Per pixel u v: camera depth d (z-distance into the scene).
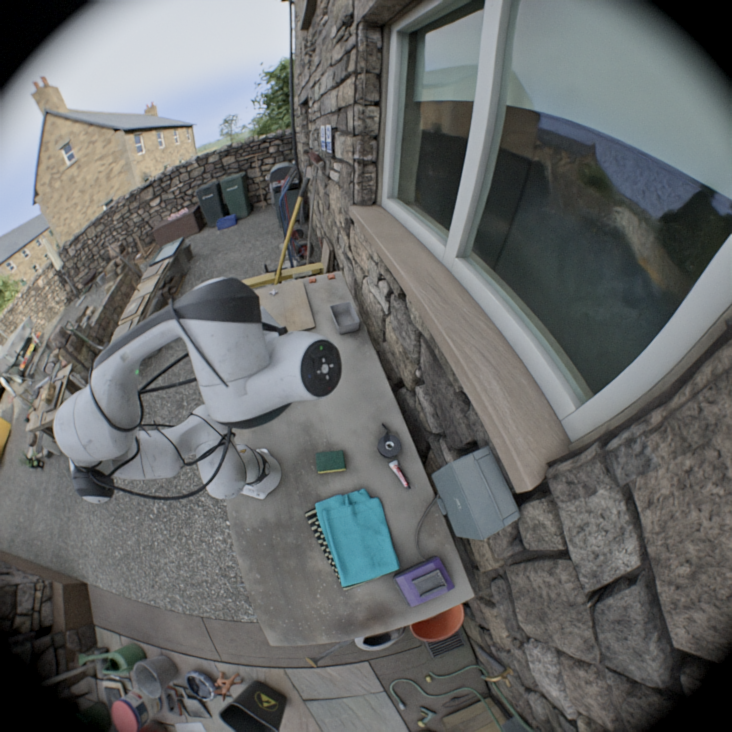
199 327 0.207
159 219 3.524
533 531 0.396
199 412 0.500
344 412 0.935
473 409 0.577
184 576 0.928
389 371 1.307
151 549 0.971
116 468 0.220
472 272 0.646
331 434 0.881
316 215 2.944
